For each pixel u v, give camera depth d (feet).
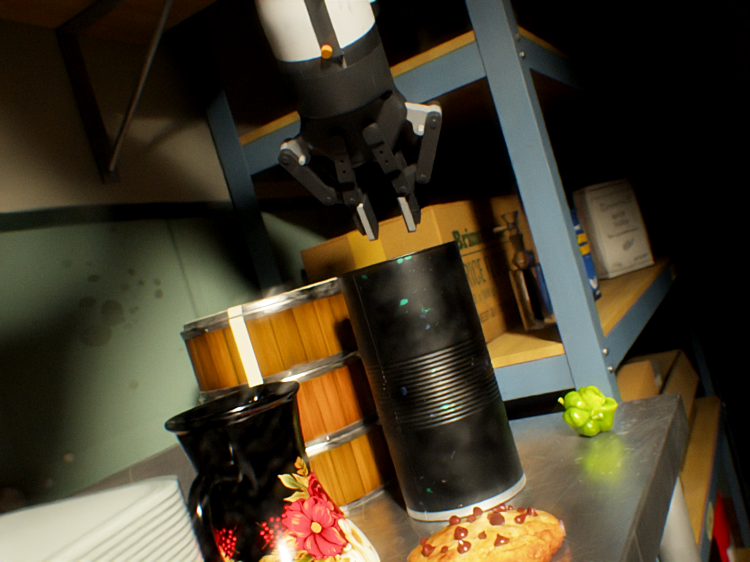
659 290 4.140
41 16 2.471
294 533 1.151
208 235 3.076
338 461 2.092
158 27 2.427
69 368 2.347
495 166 6.159
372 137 1.749
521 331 3.317
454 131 4.352
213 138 3.249
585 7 7.014
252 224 3.148
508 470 1.803
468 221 3.353
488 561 1.358
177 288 2.850
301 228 3.697
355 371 2.186
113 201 2.666
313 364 2.076
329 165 3.920
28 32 2.498
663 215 5.649
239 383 2.063
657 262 4.681
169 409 2.675
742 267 6.842
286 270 3.504
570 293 2.589
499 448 1.792
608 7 5.533
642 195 7.118
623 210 4.488
